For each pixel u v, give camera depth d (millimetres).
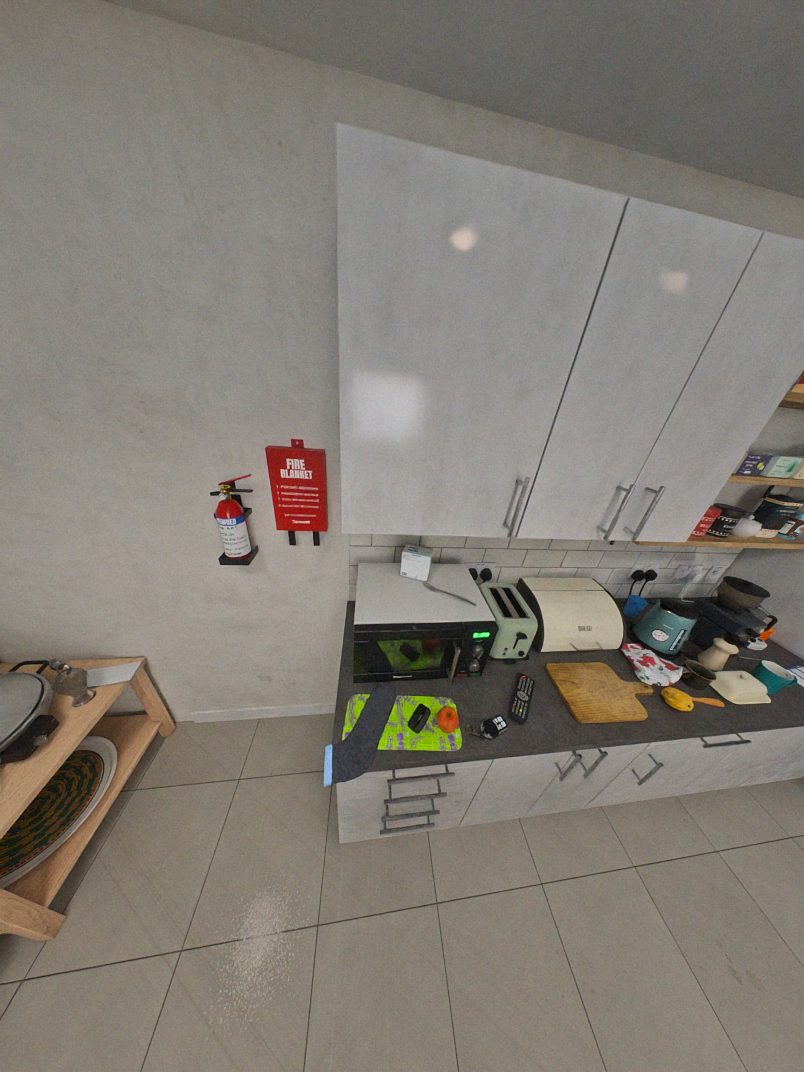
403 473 642
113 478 867
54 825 1023
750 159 647
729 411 666
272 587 1142
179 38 514
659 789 1214
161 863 1063
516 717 820
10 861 941
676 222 482
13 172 564
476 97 578
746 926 1062
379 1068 778
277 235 653
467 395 577
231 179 603
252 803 1237
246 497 947
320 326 746
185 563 1040
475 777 905
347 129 389
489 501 706
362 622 789
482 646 856
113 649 1199
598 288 518
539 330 536
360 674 851
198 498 929
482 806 1046
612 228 476
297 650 1340
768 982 959
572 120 603
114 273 651
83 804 1078
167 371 753
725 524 1075
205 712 1467
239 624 1217
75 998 824
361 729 758
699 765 1121
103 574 1022
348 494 651
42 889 904
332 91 564
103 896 985
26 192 579
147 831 1133
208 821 1174
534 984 914
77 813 1055
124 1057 760
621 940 1007
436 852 1158
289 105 566
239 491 871
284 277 690
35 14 486
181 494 916
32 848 971
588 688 928
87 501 891
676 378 613
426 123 599
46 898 889
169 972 873
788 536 1152
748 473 946
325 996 862
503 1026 847
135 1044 776
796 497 1105
